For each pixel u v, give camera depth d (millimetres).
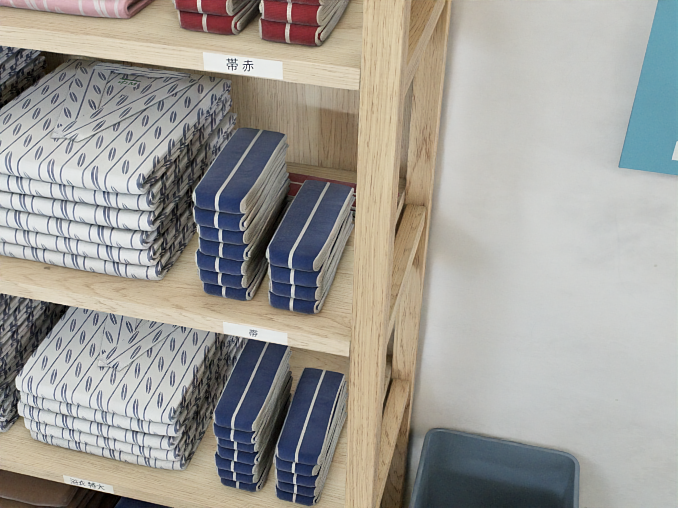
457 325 1553
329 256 1113
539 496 1708
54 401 1353
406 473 1807
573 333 1502
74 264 1164
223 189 1053
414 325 1518
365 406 1126
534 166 1340
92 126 1159
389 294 1049
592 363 1529
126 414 1312
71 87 1256
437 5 1105
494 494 1734
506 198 1384
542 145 1317
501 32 1234
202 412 1430
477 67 1272
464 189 1393
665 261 1380
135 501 1571
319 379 1397
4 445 1416
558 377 1565
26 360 1459
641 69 1189
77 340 1425
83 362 1380
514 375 1587
